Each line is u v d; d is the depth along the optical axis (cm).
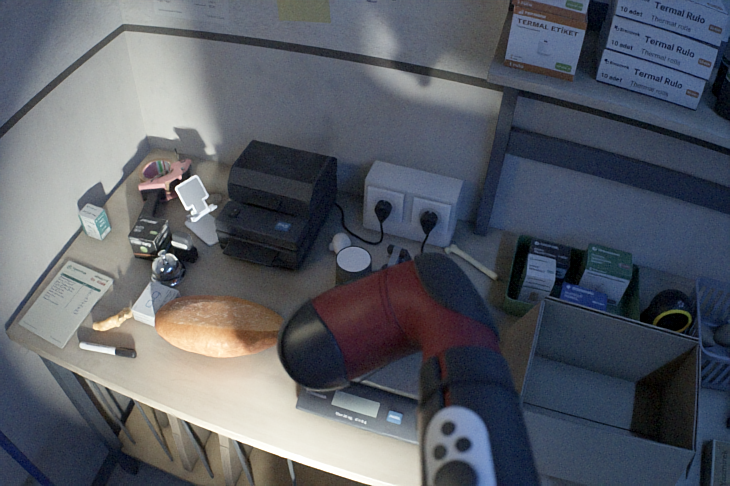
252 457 168.7
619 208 128.8
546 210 136.2
